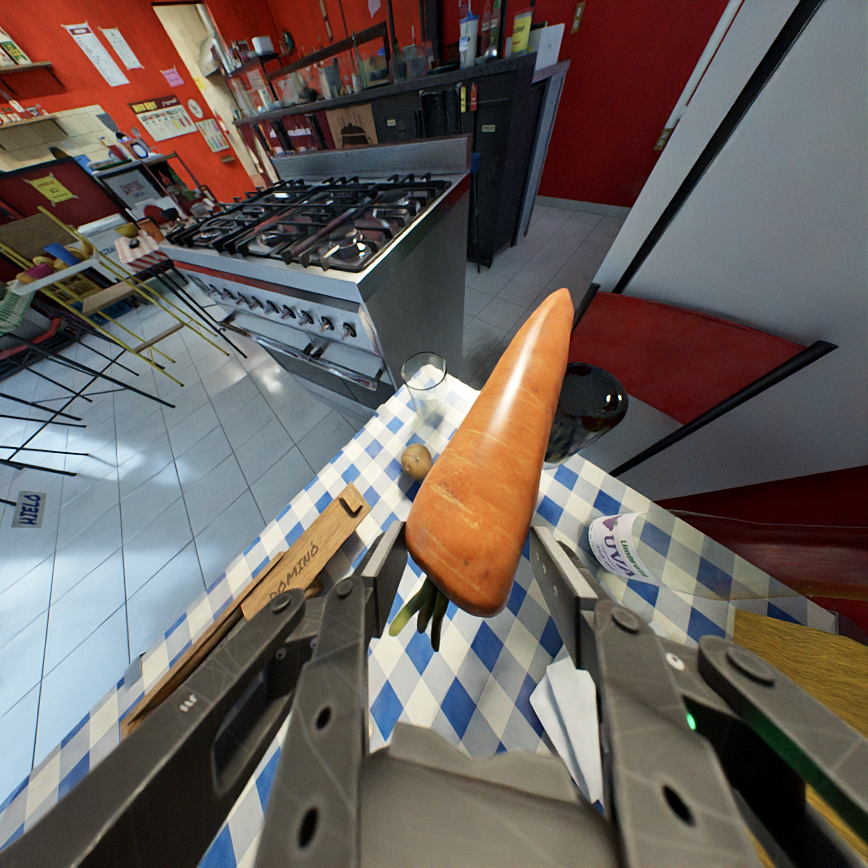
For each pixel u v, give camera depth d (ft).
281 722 0.165
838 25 0.598
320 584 0.879
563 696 0.606
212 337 6.664
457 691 0.689
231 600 0.903
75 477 4.489
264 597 0.765
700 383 1.188
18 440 5.358
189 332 7.020
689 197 0.938
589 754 0.555
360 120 6.301
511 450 0.286
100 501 4.099
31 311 4.885
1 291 3.642
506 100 4.054
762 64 0.703
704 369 1.153
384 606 0.236
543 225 7.575
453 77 4.285
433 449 1.134
